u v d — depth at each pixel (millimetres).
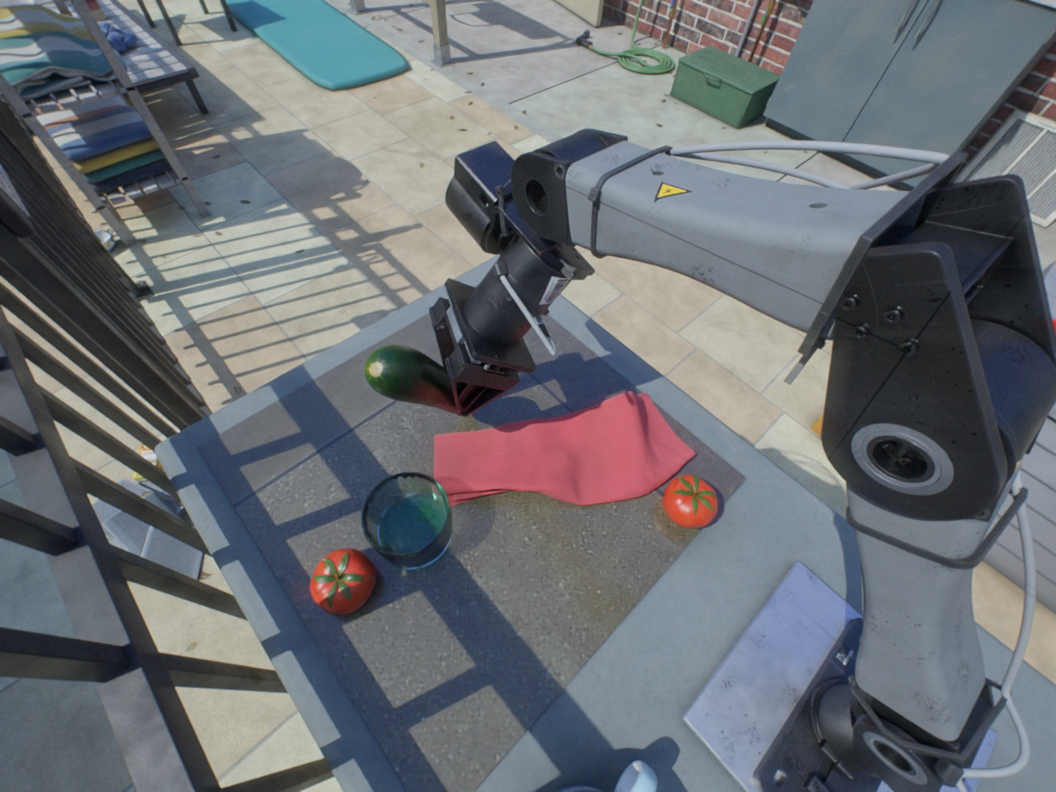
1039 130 2427
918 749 299
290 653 439
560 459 545
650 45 3589
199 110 2701
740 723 422
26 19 1758
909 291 167
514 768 402
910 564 241
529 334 670
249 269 2022
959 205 199
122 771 1097
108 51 1643
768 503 551
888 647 285
